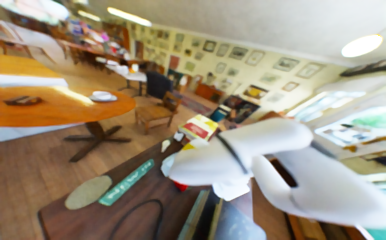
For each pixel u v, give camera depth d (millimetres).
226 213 218
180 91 3777
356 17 1359
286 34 2156
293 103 3150
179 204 284
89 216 212
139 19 2708
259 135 147
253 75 3411
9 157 604
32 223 441
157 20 4099
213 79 4256
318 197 119
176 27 4052
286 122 142
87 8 5882
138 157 369
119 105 667
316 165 131
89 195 235
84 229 196
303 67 2695
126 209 240
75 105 521
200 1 2155
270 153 993
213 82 4343
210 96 4312
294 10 1583
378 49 1696
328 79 2549
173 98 1186
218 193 343
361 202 96
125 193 265
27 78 574
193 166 134
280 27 2029
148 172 334
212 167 123
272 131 142
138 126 1261
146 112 1059
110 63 2651
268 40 2606
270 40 2574
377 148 1057
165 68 5574
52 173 606
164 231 229
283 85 3091
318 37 1918
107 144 898
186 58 4557
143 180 307
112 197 232
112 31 6263
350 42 1766
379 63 1692
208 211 241
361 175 1011
